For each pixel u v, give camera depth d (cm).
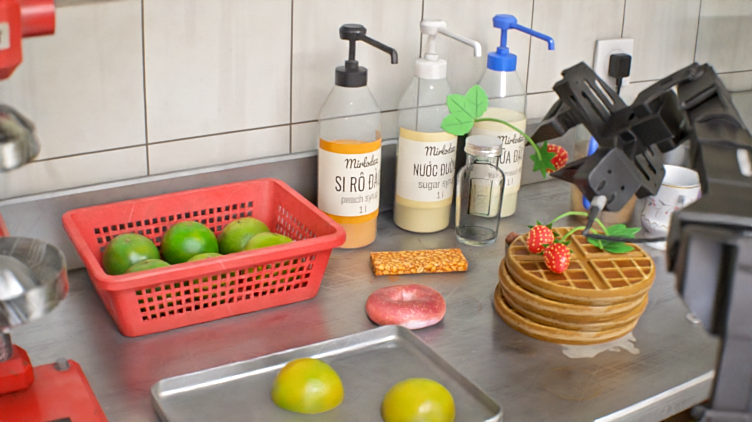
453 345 100.5
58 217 109.4
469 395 90.2
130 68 109.2
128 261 104.6
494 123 127.9
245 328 102.2
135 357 95.1
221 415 85.7
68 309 103.8
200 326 102.1
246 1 113.8
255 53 117.1
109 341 97.8
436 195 125.8
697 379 94.6
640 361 97.9
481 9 132.4
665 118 80.2
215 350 97.5
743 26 164.7
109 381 90.5
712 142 67.2
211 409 86.6
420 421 83.6
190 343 98.5
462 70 134.6
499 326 104.7
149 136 113.7
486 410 87.8
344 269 117.0
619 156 79.6
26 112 104.3
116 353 95.6
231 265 98.7
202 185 118.1
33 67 102.8
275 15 116.5
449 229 129.9
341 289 111.9
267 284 106.3
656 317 107.3
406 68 129.6
